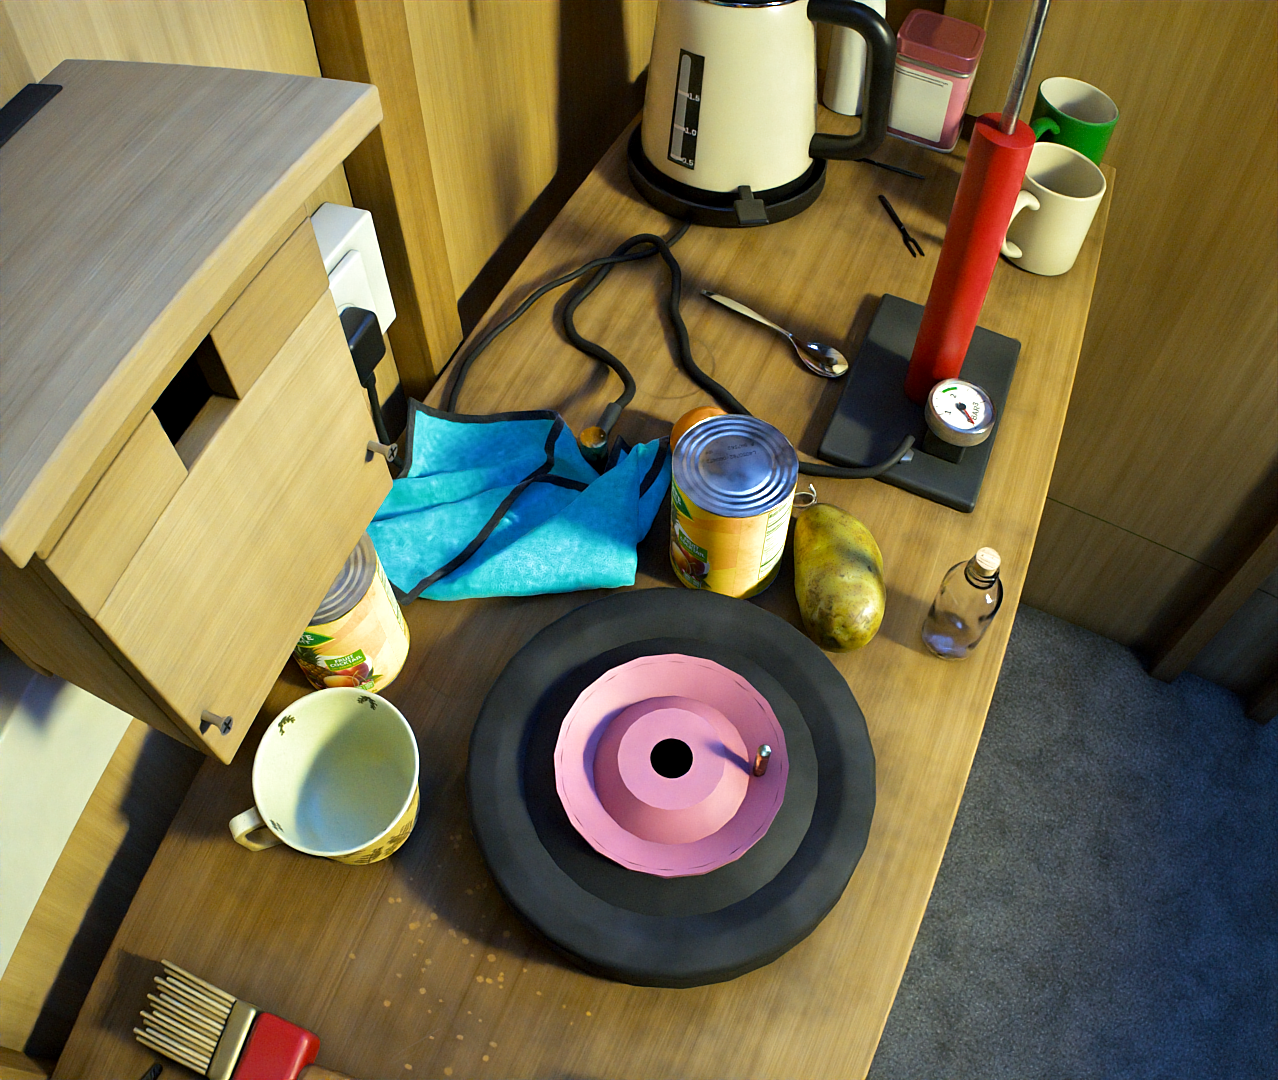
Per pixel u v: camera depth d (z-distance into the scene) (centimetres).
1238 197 94.1
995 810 160.2
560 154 91.3
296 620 43.5
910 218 87.7
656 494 72.6
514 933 61.5
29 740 47.5
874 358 78.7
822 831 60.1
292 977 59.7
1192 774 163.4
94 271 25.0
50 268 25.1
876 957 61.4
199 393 44.0
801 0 69.6
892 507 74.5
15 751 46.6
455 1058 58.2
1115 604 164.6
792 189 85.6
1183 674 171.0
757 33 70.4
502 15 70.0
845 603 65.7
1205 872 156.4
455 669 68.3
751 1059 58.8
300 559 41.9
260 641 41.1
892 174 90.4
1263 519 133.1
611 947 56.8
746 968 58.8
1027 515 74.7
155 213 25.9
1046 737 165.5
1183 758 164.5
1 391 23.2
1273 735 166.7
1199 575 149.3
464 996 59.8
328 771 64.0
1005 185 57.0
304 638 59.4
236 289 30.8
